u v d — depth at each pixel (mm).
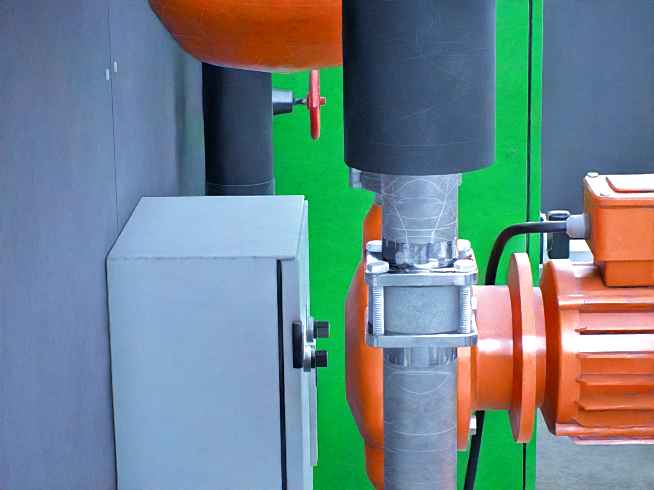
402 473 922
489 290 1342
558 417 1312
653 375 1293
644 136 7056
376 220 1318
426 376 906
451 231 895
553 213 3123
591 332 1289
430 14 841
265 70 1551
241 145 2174
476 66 858
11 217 1284
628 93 7015
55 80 1476
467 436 1312
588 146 7071
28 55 1356
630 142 7063
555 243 3131
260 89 2170
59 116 1495
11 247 1283
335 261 2976
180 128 2503
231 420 1791
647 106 7026
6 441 1257
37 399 1379
